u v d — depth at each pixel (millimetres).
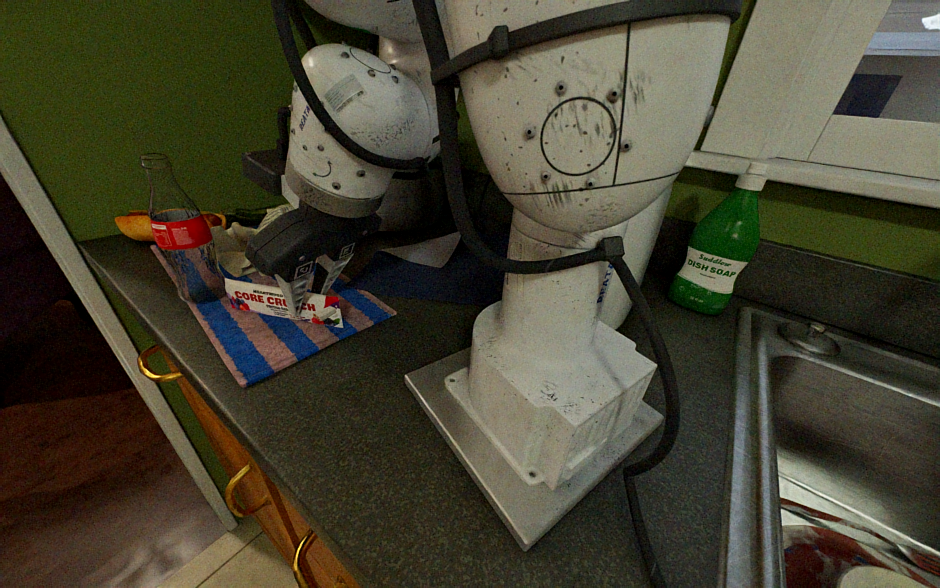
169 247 381
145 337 671
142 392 699
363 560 217
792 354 443
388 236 673
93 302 587
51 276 1495
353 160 233
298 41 706
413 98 245
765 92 465
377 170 251
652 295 552
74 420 1251
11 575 871
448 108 120
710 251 474
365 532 230
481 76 99
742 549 237
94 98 516
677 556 233
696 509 262
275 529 700
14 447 1149
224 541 970
